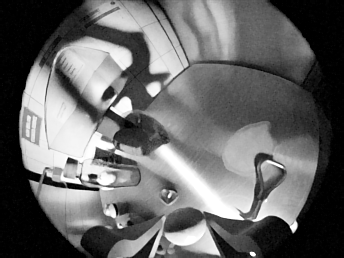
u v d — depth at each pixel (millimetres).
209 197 111
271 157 83
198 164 154
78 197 167
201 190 124
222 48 224
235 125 151
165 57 357
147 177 192
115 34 140
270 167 77
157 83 424
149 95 432
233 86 197
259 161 92
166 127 244
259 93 144
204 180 132
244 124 141
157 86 435
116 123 107
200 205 109
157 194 156
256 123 126
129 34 175
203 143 171
